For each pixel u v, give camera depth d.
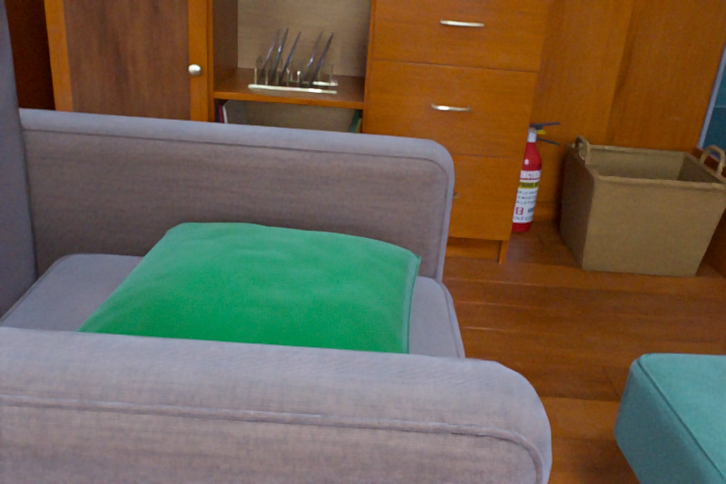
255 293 0.735
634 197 1.995
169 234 0.927
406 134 1.929
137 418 0.459
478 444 0.466
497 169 1.968
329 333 0.696
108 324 0.693
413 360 0.512
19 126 0.981
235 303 0.719
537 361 1.633
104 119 1.044
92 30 1.819
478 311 1.833
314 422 0.461
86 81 1.873
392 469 0.465
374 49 1.838
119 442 0.458
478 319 1.794
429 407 0.470
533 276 2.053
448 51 1.839
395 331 0.732
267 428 0.461
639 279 2.089
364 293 0.771
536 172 2.280
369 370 0.495
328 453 0.462
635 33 2.219
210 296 0.724
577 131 2.353
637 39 2.232
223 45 1.998
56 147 1.019
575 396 1.516
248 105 2.312
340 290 0.765
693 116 2.331
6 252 0.964
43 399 0.457
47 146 1.018
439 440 0.465
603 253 2.084
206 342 0.517
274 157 1.025
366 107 1.920
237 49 2.229
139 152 1.022
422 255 1.083
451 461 0.465
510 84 1.872
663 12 2.198
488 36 1.823
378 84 1.874
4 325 0.841
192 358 0.493
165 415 0.461
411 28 1.816
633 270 2.110
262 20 2.203
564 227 2.299
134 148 1.021
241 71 2.196
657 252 2.080
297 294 0.744
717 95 2.281
